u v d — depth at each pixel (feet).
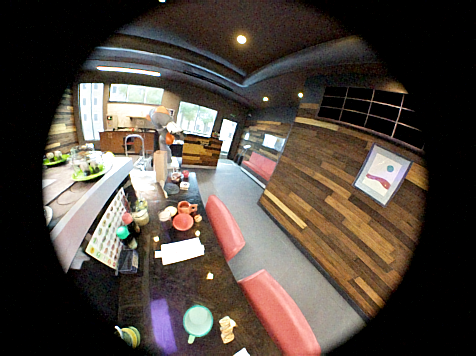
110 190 0.670
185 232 1.541
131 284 0.481
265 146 11.315
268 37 1.669
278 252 3.886
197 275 0.977
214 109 11.527
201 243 1.469
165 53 2.217
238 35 1.846
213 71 4.212
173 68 4.612
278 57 2.657
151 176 2.565
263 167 11.153
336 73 1.825
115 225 0.702
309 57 1.539
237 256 3.363
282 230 5.269
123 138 6.215
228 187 8.315
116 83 3.518
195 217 1.817
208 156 9.830
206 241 1.537
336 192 2.974
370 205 1.708
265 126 11.087
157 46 1.687
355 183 2.235
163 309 0.441
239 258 3.299
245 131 14.649
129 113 6.192
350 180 2.454
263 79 4.096
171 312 0.449
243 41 2.154
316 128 3.544
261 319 0.665
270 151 10.691
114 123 5.285
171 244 1.234
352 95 1.645
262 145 11.731
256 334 0.398
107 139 5.040
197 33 1.709
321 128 3.330
